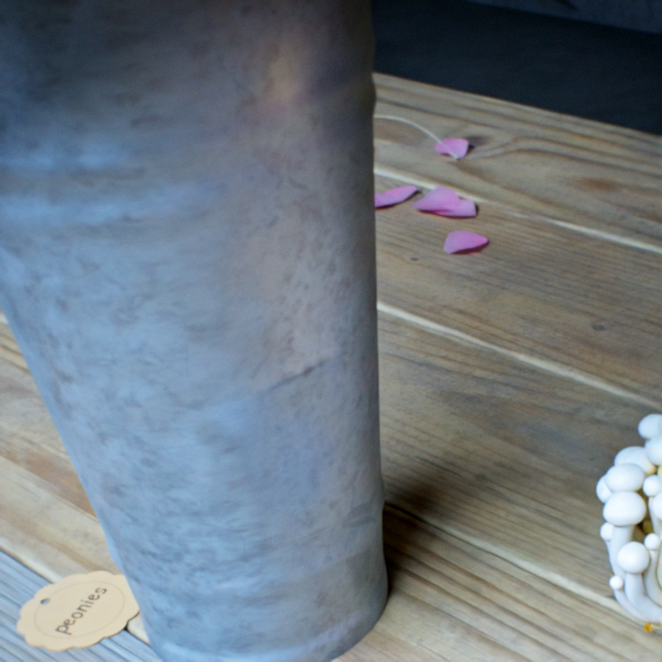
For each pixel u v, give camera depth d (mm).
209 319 591
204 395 612
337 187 595
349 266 621
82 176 549
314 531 672
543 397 874
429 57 4033
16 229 576
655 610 681
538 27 4099
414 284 1006
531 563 755
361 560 706
